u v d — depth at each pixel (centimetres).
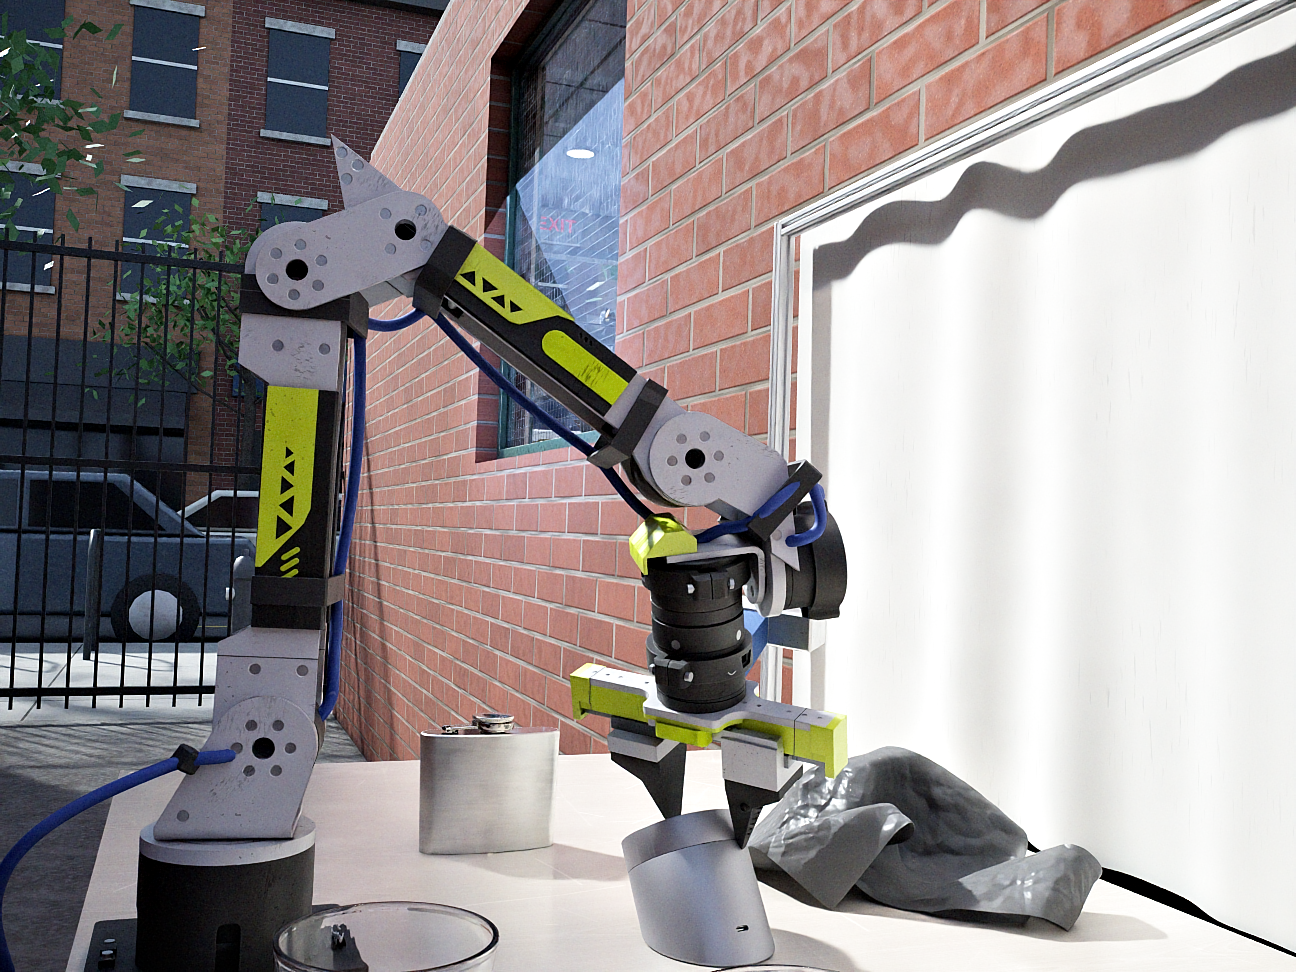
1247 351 85.9
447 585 364.9
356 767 127.9
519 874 90.7
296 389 66.8
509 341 69.1
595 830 104.7
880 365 130.6
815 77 158.9
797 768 75.1
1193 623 90.4
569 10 300.9
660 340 207.4
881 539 128.8
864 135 146.4
